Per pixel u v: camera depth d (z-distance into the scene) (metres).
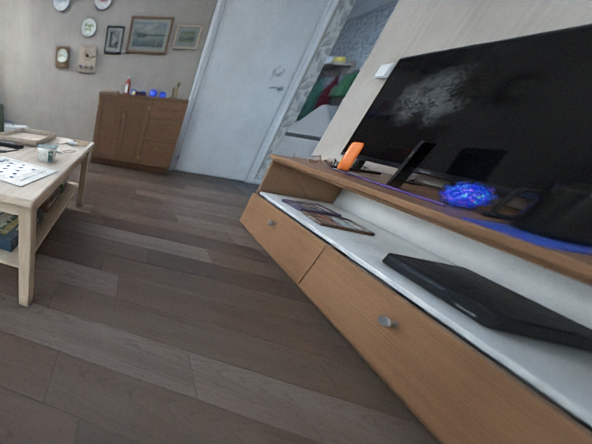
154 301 0.862
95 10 2.342
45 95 2.812
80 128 2.854
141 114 2.298
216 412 0.560
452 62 0.770
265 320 0.832
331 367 0.695
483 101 0.684
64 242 1.154
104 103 2.351
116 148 2.491
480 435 0.463
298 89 2.158
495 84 0.668
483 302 0.555
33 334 0.695
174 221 1.498
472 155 0.684
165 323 0.778
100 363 0.638
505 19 0.808
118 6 2.279
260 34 2.082
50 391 0.565
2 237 0.787
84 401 0.554
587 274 0.390
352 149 0.940
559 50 0.576
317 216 1.052
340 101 3.898
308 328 0.819
